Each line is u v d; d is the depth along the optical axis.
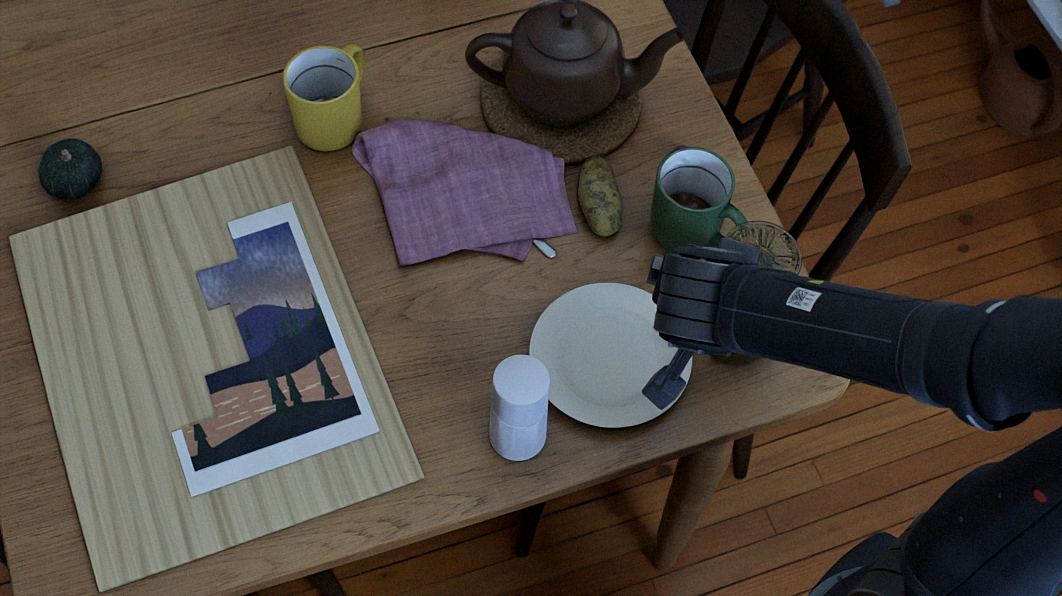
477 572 2.040
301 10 1.623
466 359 1.388
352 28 1.610
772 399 1.372
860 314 0.801
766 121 1.663
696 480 1.672
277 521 1.288
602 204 1.448
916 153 2.461
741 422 1.358
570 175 1.507
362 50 1.501
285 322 1.396
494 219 1.460
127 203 1.469
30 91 1.554
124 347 1.379
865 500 2.111
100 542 1.271
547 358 1.374
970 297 2.306
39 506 1.293
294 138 1.525
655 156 1.523
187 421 1.338
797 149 1.611
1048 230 2.381
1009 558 0.800
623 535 2.075
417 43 1.600
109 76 1.567
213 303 1.405
